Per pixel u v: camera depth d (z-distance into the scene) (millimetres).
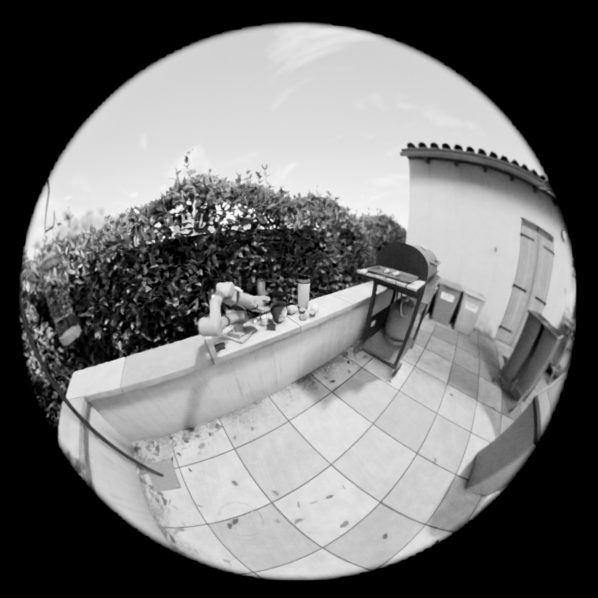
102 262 542
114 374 476
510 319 1186
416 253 931
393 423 861
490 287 1489
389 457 635
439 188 1746
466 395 863
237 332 888
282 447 772
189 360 706
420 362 1386
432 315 2153
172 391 660
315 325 1191
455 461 402
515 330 1087
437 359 1380
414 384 1148
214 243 972
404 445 684
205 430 799
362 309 1574
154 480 320
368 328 1445
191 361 702
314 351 1300
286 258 1483
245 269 1186
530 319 461
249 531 228
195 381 739
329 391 1188
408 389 1113
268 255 1277
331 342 1414
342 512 358
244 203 971
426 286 928
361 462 646
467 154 876
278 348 1040
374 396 1108
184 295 913
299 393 1175
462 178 1317
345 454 713
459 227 1723
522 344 534
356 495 448
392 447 695
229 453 687
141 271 727
